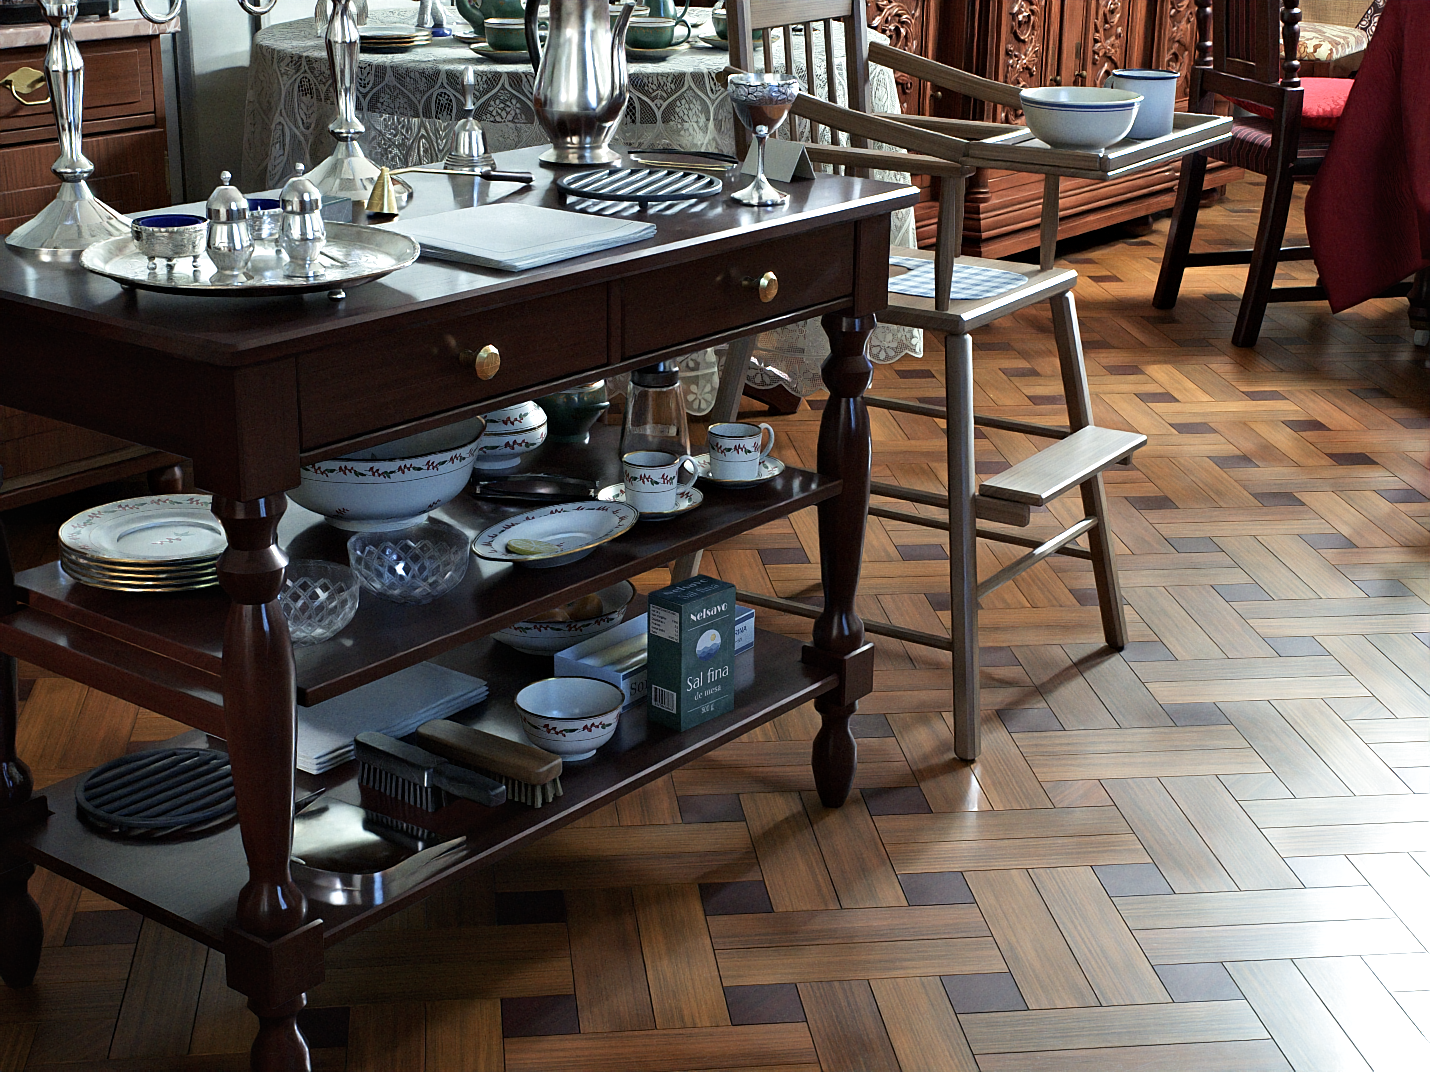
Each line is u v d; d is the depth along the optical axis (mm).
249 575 1849
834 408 2534
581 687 2429
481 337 2000
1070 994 2290
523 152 2670
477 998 2269
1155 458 4140
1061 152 2596
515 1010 2247
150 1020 2222
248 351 1749
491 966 2330
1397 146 4781
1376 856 2598
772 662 2642
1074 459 2917
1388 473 4065
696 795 2732
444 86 3590
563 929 2407
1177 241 5286
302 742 2347
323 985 2290
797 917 2439
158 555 2142
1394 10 4725
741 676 2599
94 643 2076
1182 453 4173
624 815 2675
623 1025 2222
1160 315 5275
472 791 2190
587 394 2636
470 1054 2169
